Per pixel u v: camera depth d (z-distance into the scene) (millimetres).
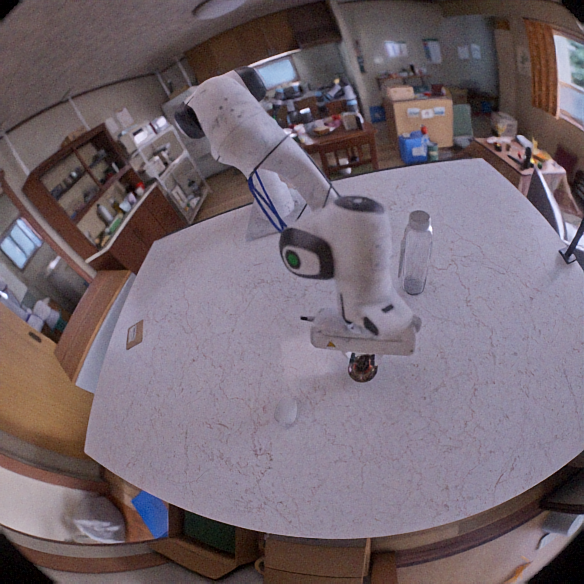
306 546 383
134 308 936
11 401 605
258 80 369
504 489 186
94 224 1752
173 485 406
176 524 622
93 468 1027
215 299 786
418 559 398
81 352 906
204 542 556
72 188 1475
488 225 586
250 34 2231
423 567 345
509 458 226
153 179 2348
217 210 2985
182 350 693
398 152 2533
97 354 959
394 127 2189
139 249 1885
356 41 2445
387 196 829
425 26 1951
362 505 296
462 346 428
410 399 409
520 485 168
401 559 436
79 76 984
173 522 616
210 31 1910
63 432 927
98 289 1252
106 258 1607
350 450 385
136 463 463
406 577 331
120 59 1281
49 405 915
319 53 2723
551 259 416
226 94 293
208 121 312
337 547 360
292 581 283
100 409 630
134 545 372
